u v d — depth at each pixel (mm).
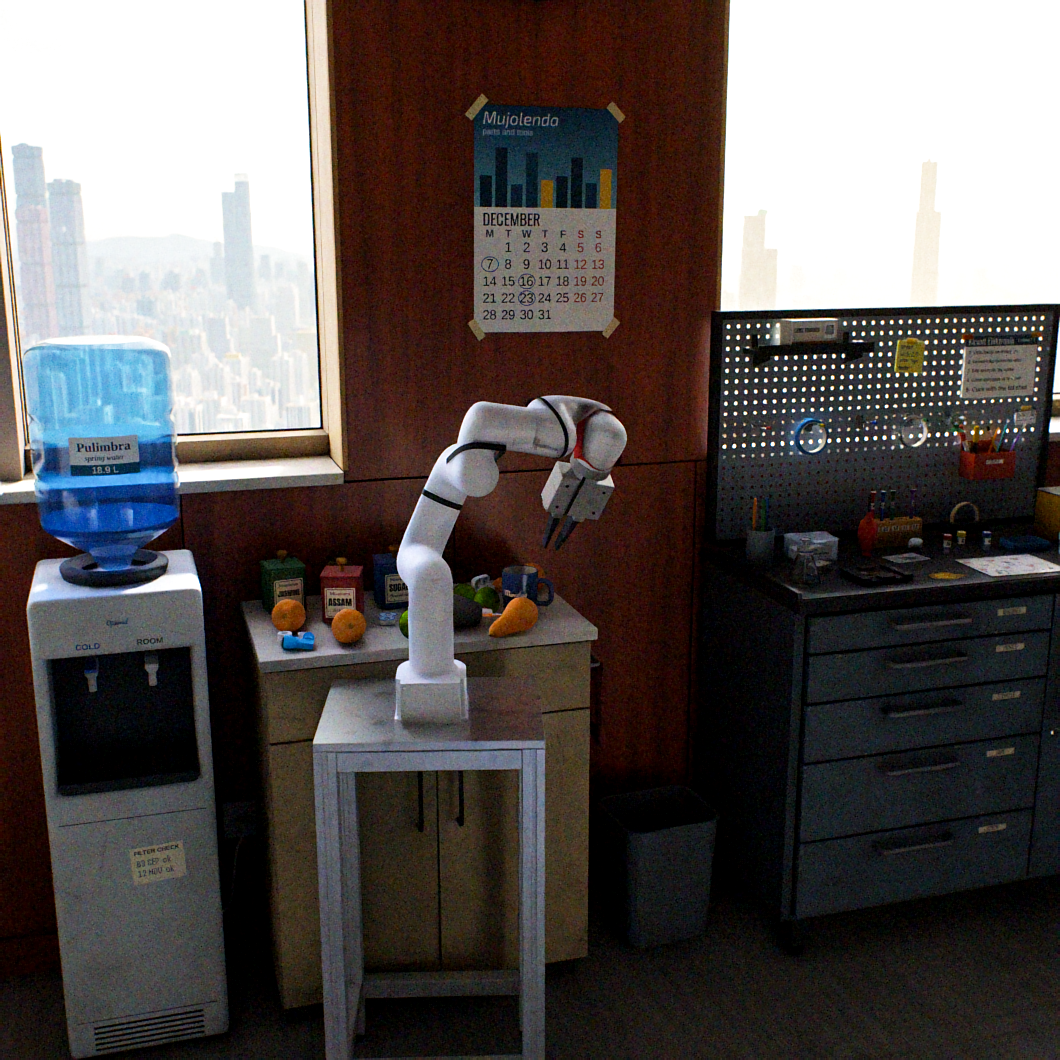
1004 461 3268
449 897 2713
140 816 2506
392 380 2872
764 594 2857
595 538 3104
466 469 2255
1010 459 3272
